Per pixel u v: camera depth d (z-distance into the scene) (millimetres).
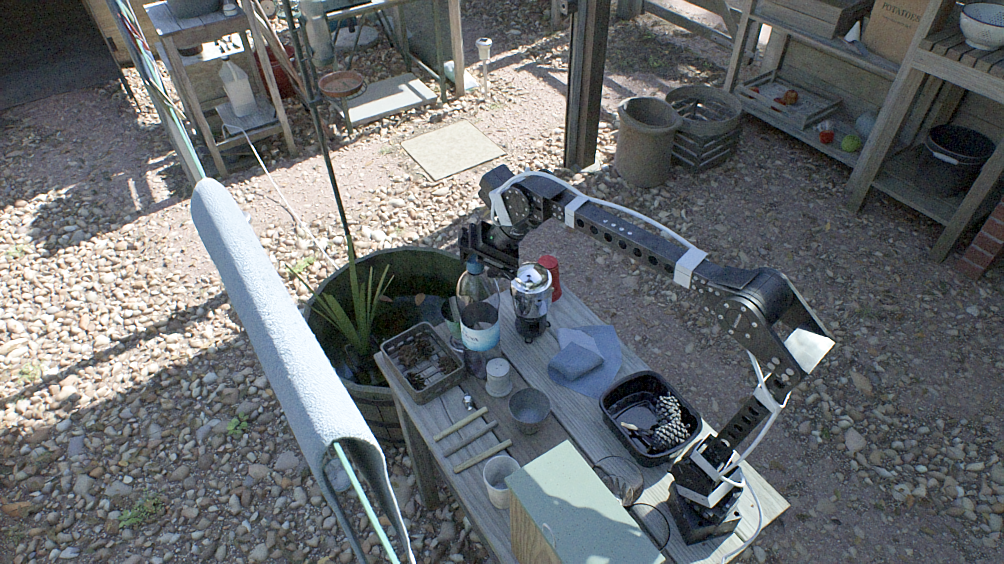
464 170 3254
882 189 2733
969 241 2759
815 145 3100
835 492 1908
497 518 1123
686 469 995
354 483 436
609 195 3091
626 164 3056
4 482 2001
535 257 2745
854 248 2741
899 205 2959
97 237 2938
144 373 2325
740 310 726
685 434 1169
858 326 2414
